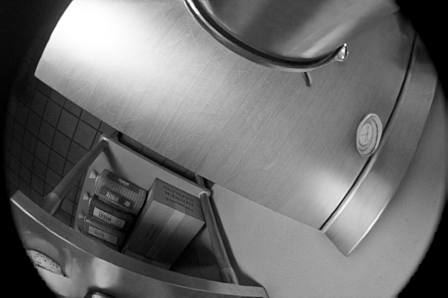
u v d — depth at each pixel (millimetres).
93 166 839
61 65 195
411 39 325
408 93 352
